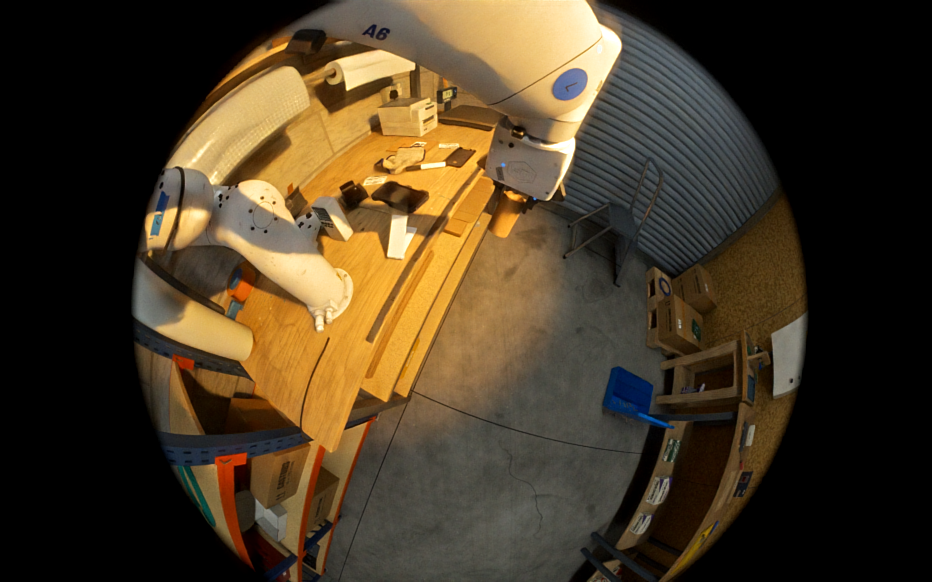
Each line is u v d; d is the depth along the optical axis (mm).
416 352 1090
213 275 295
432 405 1124
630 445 1041
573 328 1342
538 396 1174
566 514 860
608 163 1057
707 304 988
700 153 485
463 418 1108
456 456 1022
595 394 1186
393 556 663
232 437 174
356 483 884
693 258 1201
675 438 790
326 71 206
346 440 885
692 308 1111
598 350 1296
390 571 581
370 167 559
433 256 902
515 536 800
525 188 243
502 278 1437
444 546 751
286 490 344
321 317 345
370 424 975
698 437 724
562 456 1034
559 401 1166
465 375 1199
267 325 355
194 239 67
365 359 356
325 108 391
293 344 349
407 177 535
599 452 1035
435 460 1004
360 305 392
